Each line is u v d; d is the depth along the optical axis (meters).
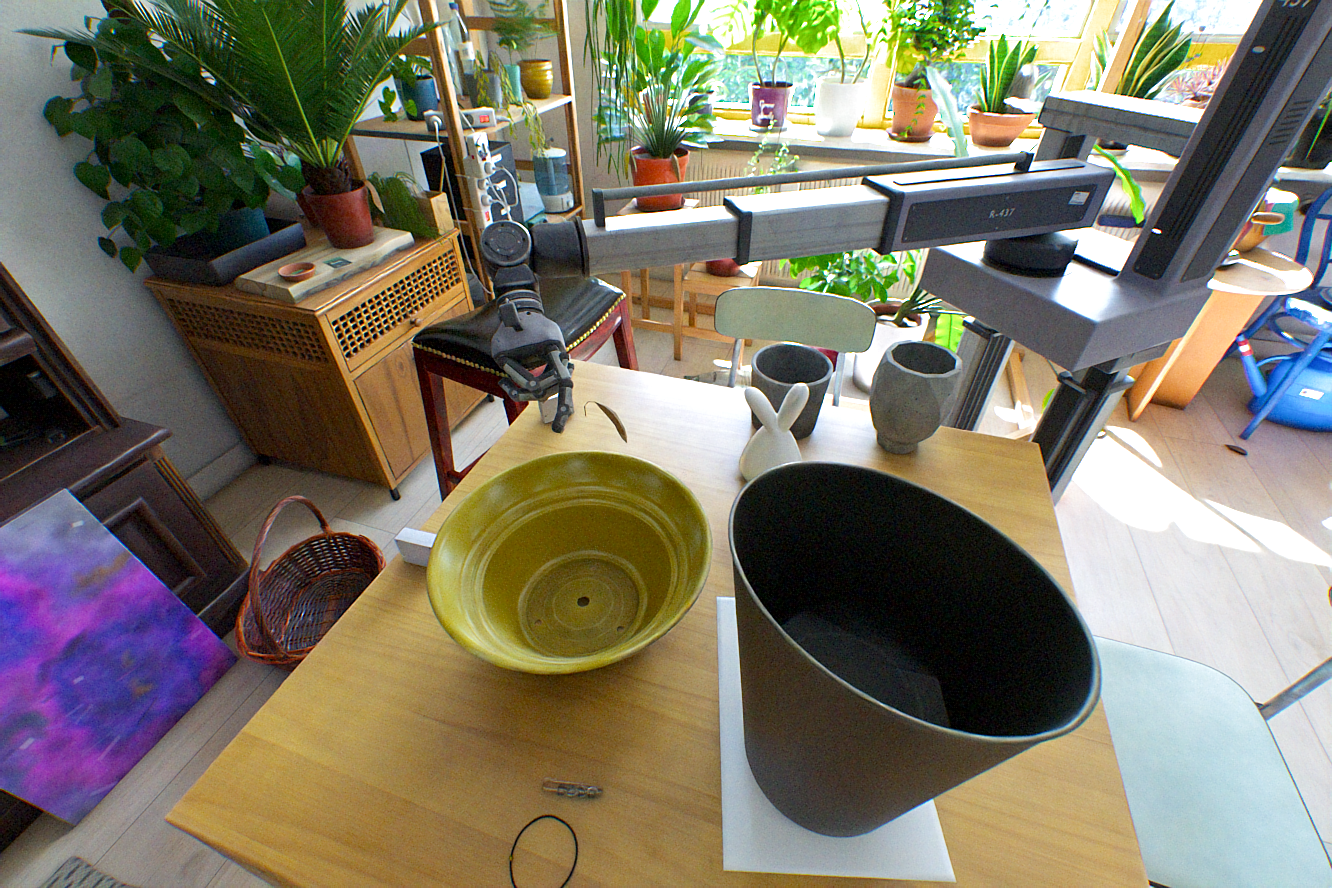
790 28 2.314
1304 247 2.041
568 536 0.793
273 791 0.581
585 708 0.644
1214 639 1.535
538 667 0.542
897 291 2.801
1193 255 0.879
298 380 1.704
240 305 1.574
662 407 1.081
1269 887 0.747
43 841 1.191
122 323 1.631
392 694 0.657
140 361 1.692
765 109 2.471
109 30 1.277
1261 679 1.449
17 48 1.332
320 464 1.958
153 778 1.282
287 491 1.980
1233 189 0.818
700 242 0.822
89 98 1.370
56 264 1.471
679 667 0.681
